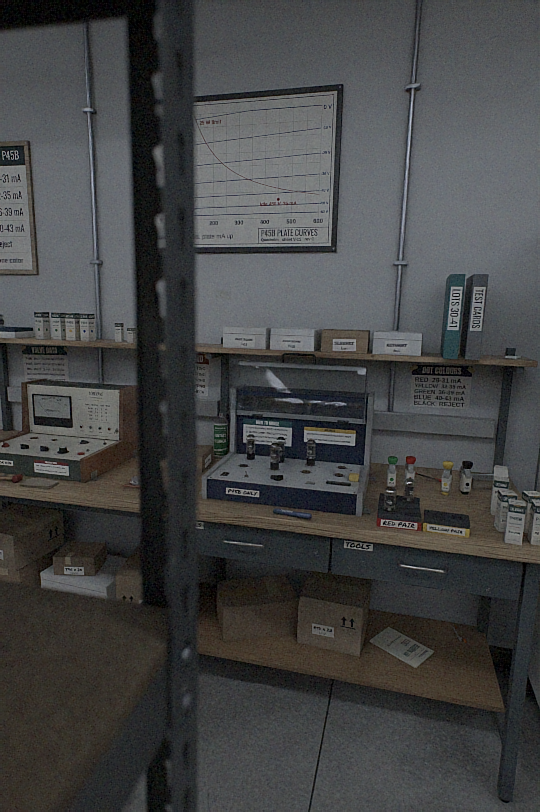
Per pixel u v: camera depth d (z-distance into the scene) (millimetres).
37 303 2580
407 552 1602
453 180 2032
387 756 1856
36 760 235
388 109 2044
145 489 347
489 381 2132
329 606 2063
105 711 263
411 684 1915
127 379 2534
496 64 1931
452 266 2088
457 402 2174
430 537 1549
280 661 2019
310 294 2245
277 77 2122
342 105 2076
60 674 289
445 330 1842
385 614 2348
